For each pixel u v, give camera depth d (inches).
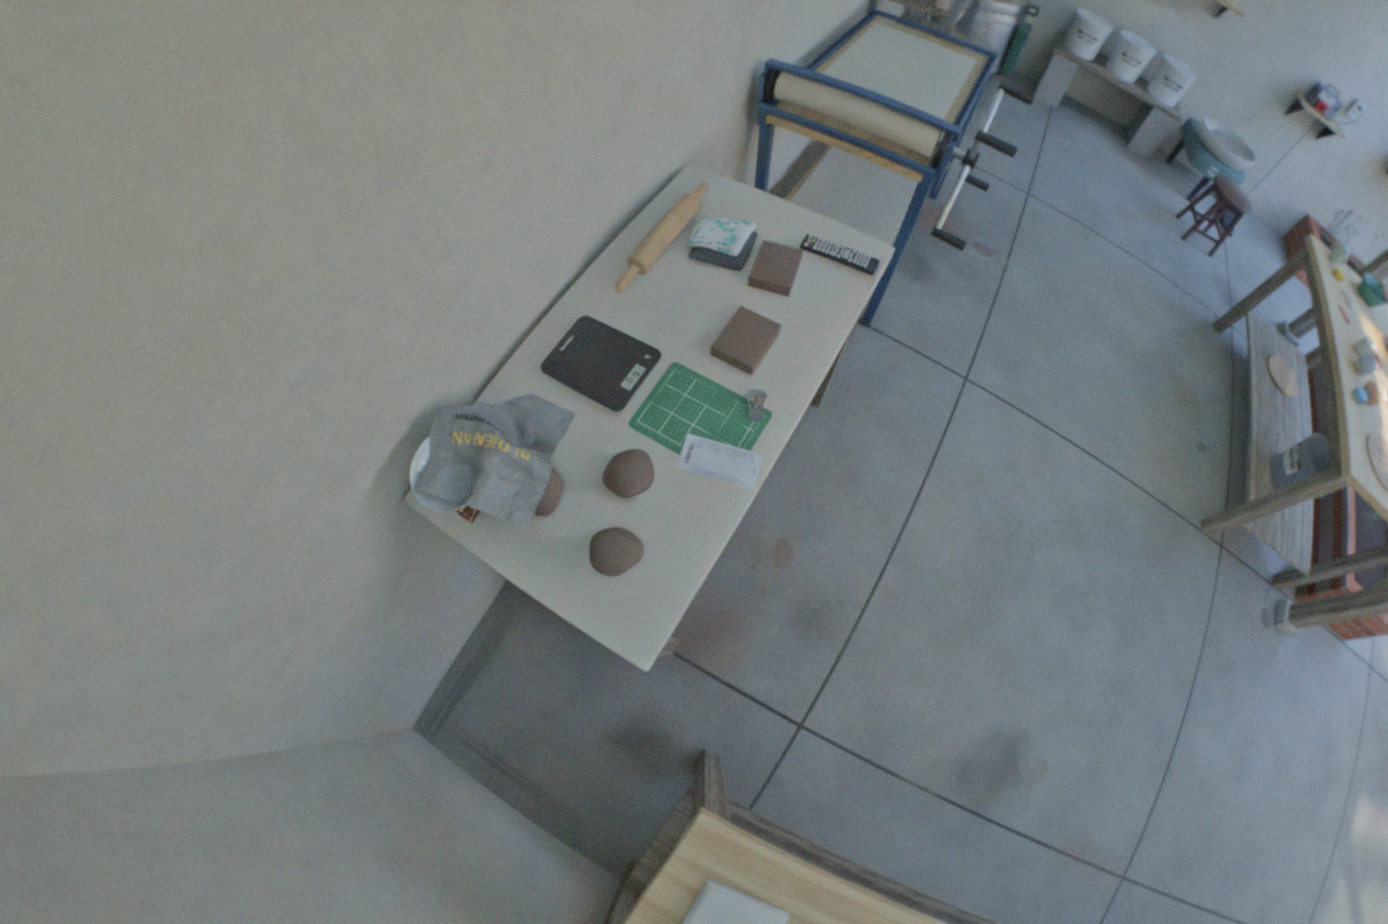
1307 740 53.60
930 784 58.24
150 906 14.77
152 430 18.43
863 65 59.91
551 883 45.90
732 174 65.38
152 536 20.28
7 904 8.14
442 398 39.64
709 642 65.56
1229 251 92.34
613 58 33.91
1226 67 75.59
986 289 84.54
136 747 21.86
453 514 39.01
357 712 47.51
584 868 53.08
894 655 64.32
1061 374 78.49
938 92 57.92
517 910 38.01
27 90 7.18
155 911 14.77
